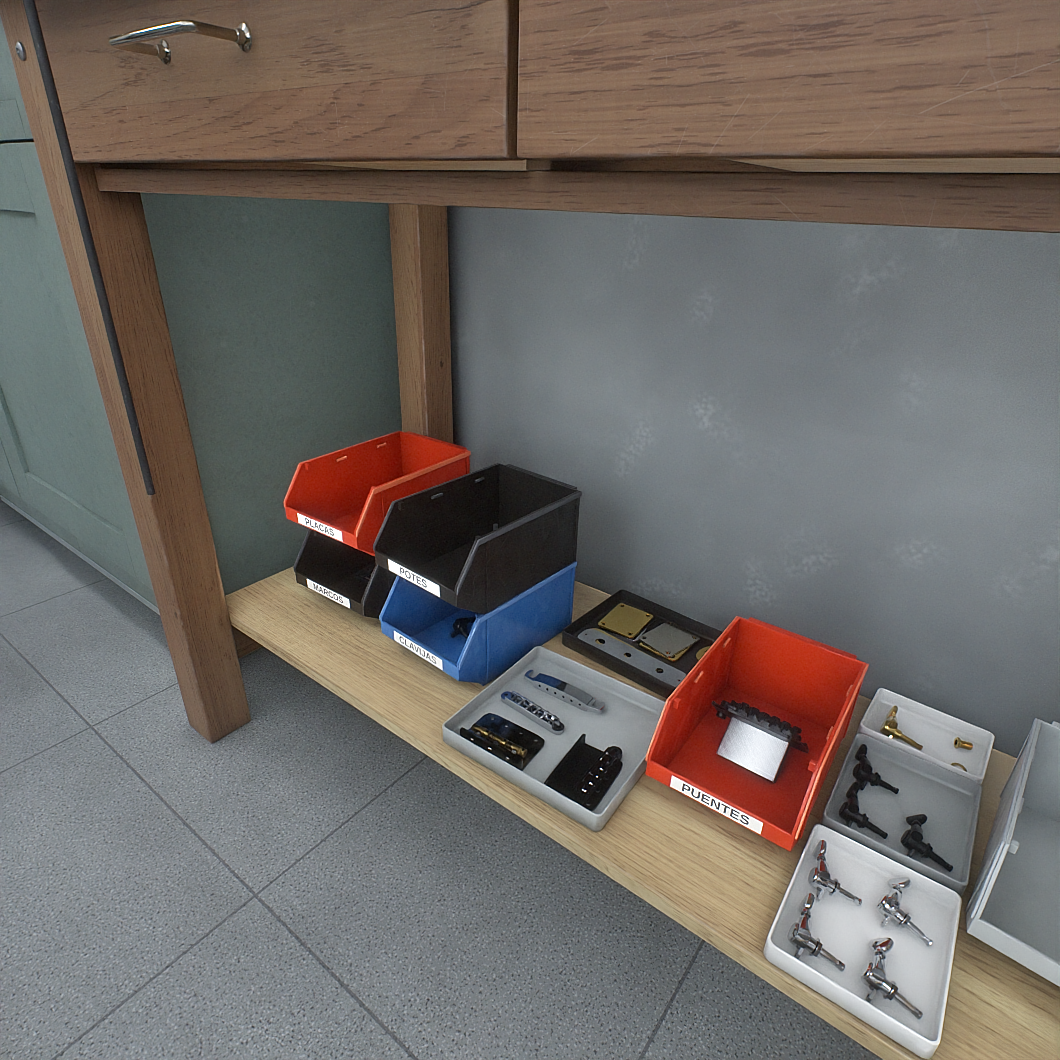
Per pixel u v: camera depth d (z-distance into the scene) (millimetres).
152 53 440
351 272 1013
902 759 651
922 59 213
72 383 889
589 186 319
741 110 249
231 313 883
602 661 780
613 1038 593
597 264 860
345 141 376
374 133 361
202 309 852
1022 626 704
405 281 965
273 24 379
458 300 1023
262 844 758
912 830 559
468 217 958
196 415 886
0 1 558
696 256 779
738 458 833
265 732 916
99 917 677
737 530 868
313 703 971
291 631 827
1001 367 639
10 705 947
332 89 368
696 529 905
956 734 695
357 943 662
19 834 760
